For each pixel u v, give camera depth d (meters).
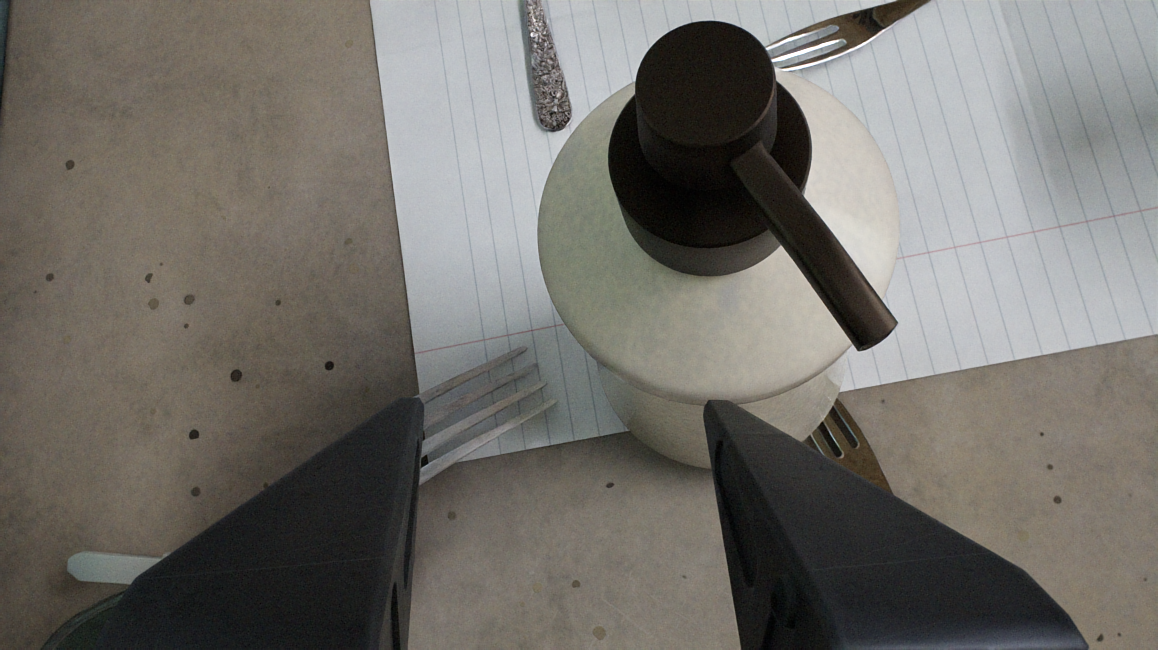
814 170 0.158
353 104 0.330
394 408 0.140
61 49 0.353
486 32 0.328
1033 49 0.298
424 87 0.326
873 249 0.162
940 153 0.295
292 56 0.338
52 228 0.335
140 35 0.349
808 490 0.120
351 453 0.125
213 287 0.321
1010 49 0.299
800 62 0.302
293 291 0.316
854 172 0.163
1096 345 0.276
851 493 0.119
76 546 0.306
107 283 0.327
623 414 0.265
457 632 0.283
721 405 0.146
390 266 0.313
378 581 0.096
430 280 0.309
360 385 0.305
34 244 0.335
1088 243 0.282
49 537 0.308
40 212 0.337
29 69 0.352
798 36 0.304
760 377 0.162
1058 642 0.093
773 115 0.124
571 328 0.172
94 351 0.322
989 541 0.268
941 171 0.293
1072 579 0.262
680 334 0.161
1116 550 0.263
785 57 0.302
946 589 0.099
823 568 0.102
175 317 0.320
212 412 0.310
